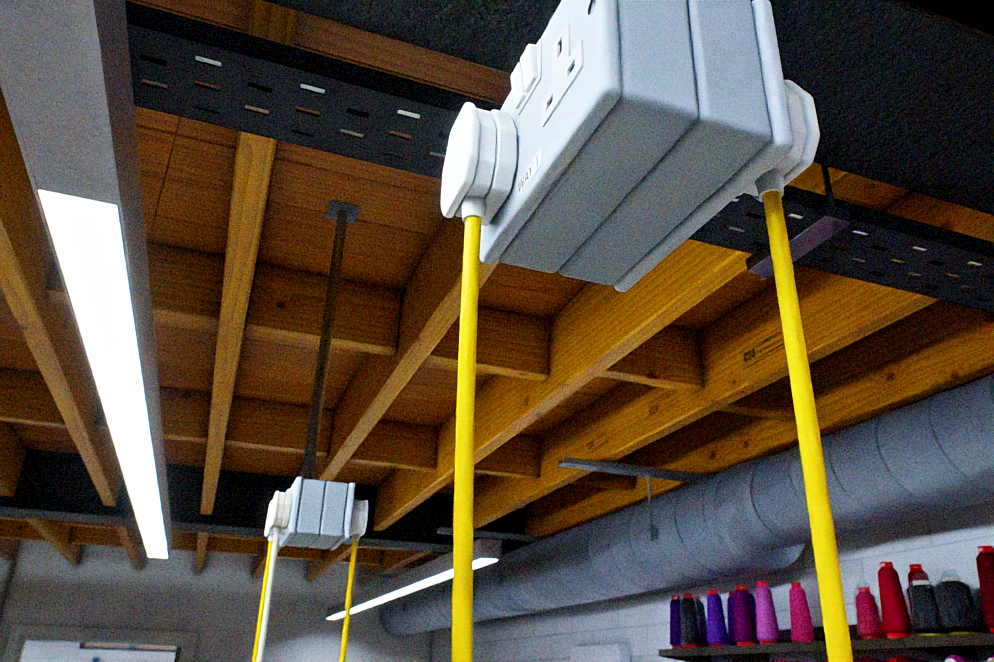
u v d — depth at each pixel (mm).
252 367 2234
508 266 1653
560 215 371
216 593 5170
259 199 1097
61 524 3852
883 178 944
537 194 353
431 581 3082
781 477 1867
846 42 748
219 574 5222
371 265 1665
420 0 715
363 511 1207
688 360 1879
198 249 1621
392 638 5456
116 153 598
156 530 2149
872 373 1861
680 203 359
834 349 1526
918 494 1546
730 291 1731
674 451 2622
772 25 345
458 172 378
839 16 720
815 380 2041
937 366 1691
